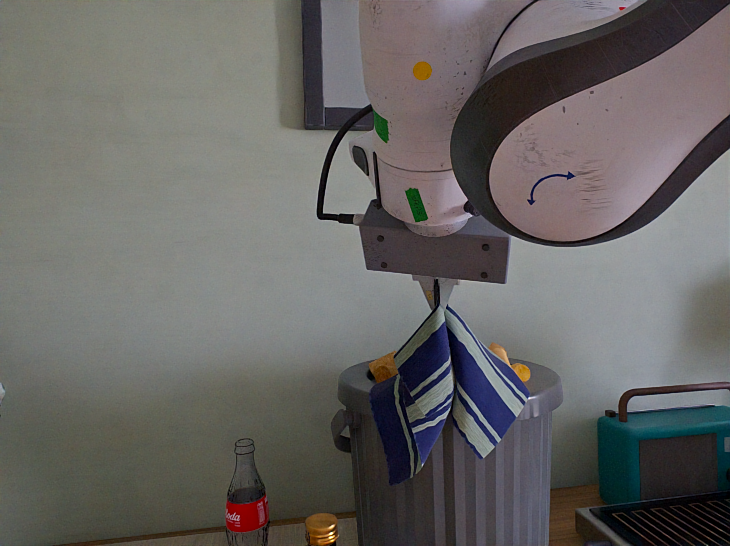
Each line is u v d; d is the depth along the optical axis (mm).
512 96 195
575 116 184
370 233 404
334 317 764
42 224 694
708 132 180
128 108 713
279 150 750
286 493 751
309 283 757
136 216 715
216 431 734
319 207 428
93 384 705
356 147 399
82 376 702
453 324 463
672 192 201
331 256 763
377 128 331
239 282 739
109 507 708
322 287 761
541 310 823
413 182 328
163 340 721
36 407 692
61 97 698
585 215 204
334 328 764
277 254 749
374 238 406
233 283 738
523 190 205
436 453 477
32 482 691
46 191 694
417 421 434
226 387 736
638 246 854
